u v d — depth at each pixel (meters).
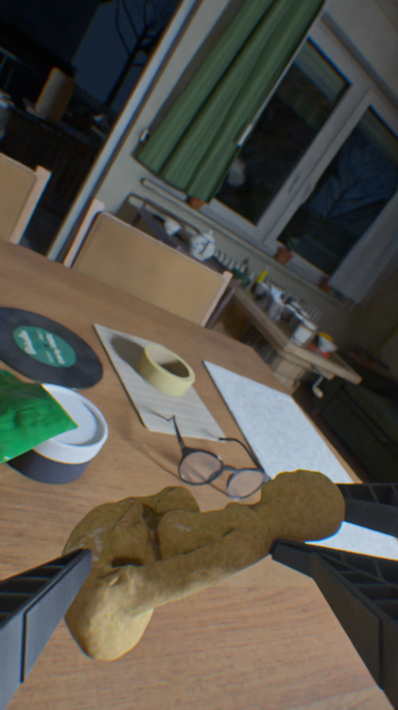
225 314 2.885
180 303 1.143
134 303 0.977
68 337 0.664
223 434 0.696
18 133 5.179
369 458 3.162
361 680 0.429
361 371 3.515
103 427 0.450
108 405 0.581
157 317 0.989
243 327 3.001
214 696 0.330
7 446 0.357
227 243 3.119
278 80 2.445
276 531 0.187
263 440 0.761
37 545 0.351
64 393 0.465
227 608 0.411
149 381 0.691
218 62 2.273
